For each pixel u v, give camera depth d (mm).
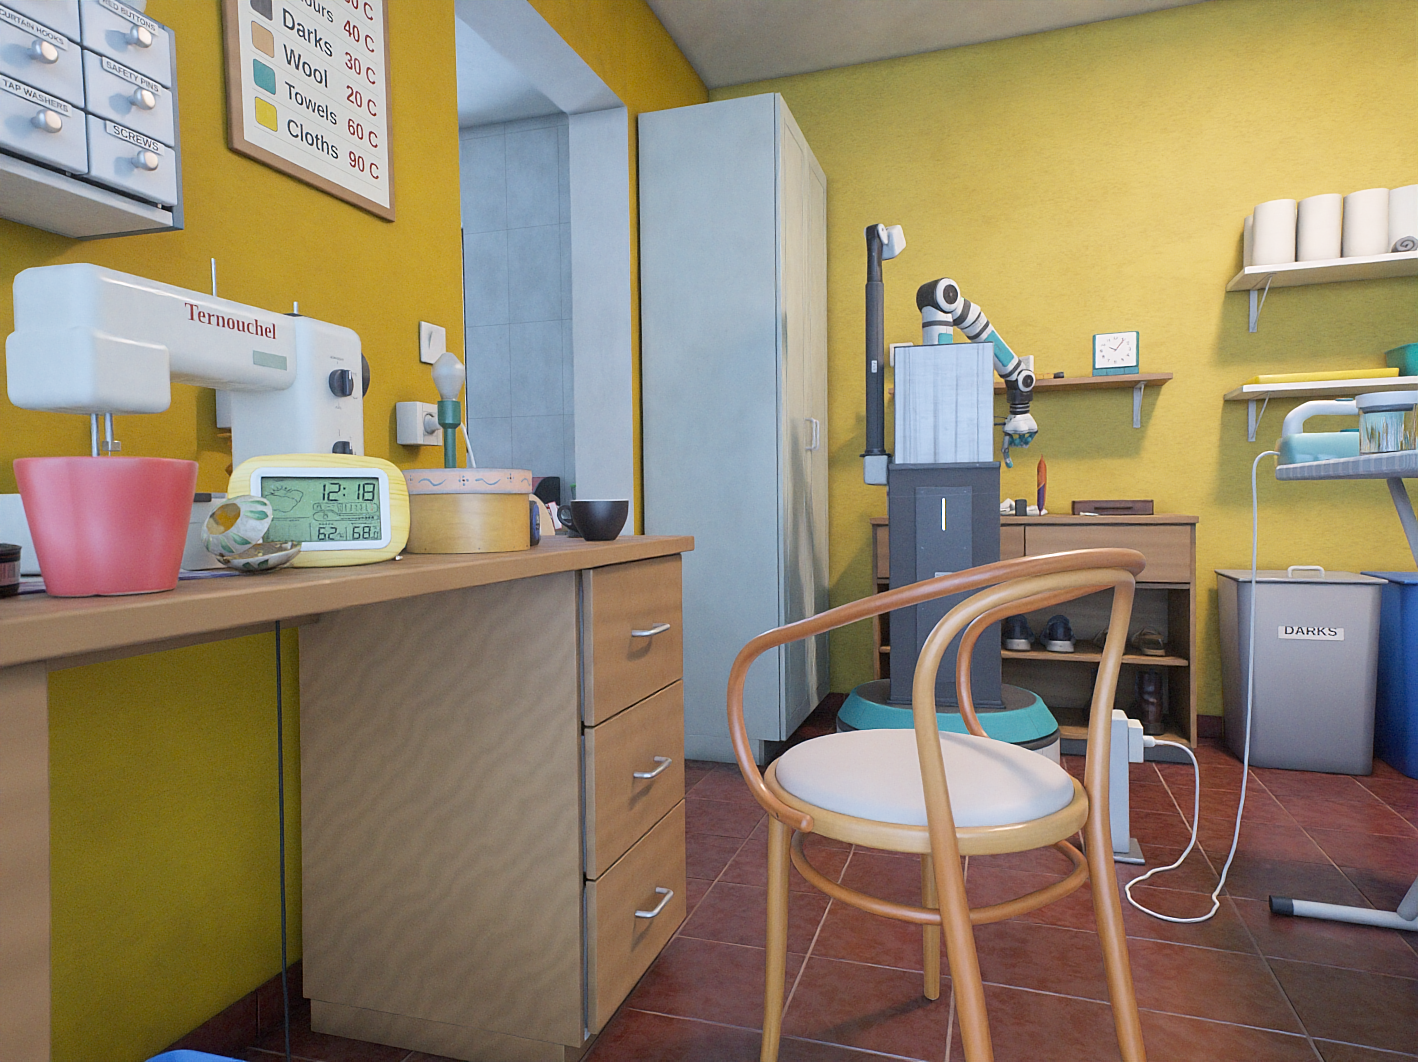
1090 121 3218
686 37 3246
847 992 1544
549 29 2403
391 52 1771
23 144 939
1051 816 1139
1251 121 3069
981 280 3344
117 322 879
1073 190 3240
